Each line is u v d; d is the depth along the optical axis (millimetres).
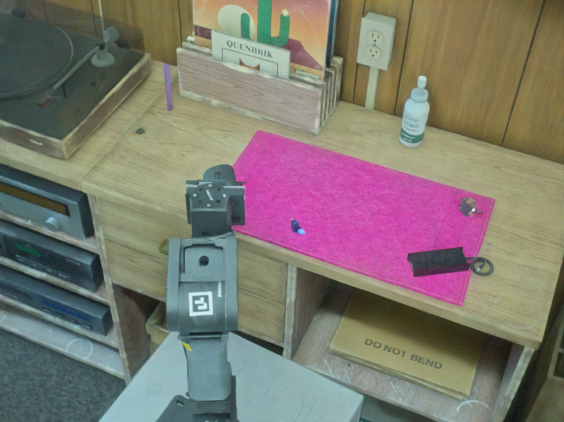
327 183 1703
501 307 1491
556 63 1627
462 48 1691
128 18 2016
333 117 1865
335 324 1932
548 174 1753
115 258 1854
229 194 1357
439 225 1628
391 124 1855
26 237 1998
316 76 1758
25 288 2158
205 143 1785
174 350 1402
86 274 1977
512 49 1646
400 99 1844
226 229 1262
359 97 1888
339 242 1585
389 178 1720
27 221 1925
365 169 1738
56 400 2270
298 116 1796
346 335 1871
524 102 1717
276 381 1366
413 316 1916
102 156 1745
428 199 1679
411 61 1763
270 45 1754
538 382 1989
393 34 1722
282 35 1725
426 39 1712
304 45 1718
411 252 1574
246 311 1781
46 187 1828
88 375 2331
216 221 1250
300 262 1566
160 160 1741
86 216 1856
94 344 2326
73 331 2355
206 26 1792
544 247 1601
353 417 1337
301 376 1374
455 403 1792
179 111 1861
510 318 1474
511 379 1568
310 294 1822
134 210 1698
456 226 1627
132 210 1701
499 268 1558
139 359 2261
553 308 2091
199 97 1882
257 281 1689
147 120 1834
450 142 1817
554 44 1602
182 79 1865
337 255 1561
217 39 1762
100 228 1798
